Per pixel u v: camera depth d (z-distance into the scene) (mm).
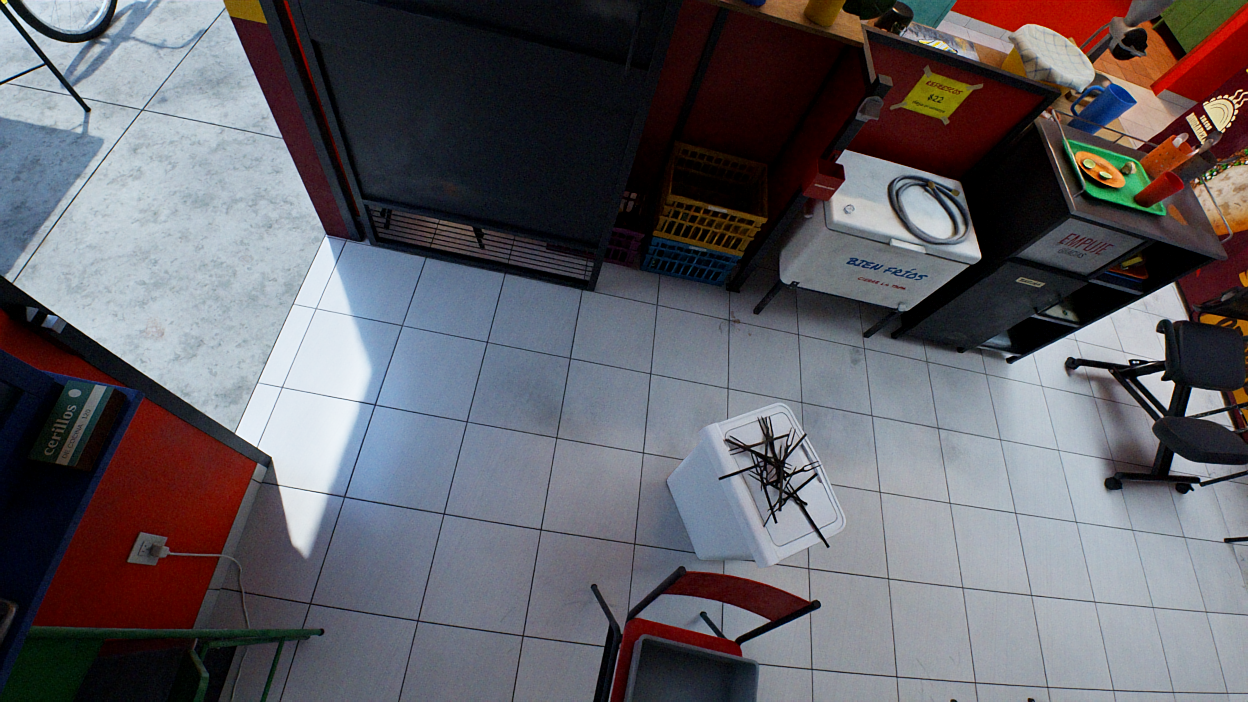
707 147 2160
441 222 2300
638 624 1333
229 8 1306
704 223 2061
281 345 1925
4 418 599
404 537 1723
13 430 609
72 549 970
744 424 1517
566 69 1353
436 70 1418
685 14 1690
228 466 1494
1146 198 1705
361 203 1935
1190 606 2159
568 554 1798
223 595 1546
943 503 2158
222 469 1466
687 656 1319
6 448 603
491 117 1540
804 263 2018
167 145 2207
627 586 1789
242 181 2200
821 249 1934
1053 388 2565
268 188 2209
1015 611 2004
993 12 3960
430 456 1855
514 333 2131
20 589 595
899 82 1797
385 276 2133
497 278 2229
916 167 2109
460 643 1618
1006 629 1965
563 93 1419
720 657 1256
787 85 1867
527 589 1726
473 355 2055
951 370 2482
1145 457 2484
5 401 638
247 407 1804
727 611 1812
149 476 1166
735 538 1496
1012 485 2262
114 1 2433
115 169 2107
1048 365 2624
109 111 2227
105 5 2401
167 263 1975
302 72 1478
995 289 2046
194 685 882
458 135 1615
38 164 2047
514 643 1647
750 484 1439
